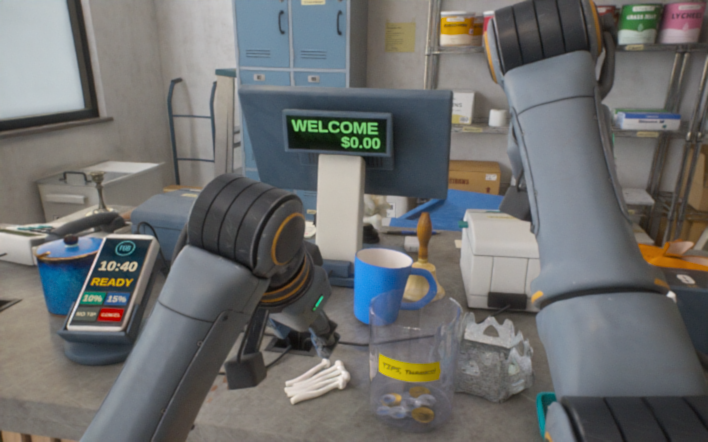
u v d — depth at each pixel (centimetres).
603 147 34.1
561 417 26.5
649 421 25.0
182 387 35.9
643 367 27.4
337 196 100.2
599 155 33.7
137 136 335.3
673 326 27.9
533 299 33.1
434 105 92.7
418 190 106.1
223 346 38.1
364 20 309.2
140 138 338.3
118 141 318.4
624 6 257.2
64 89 287.9
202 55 346.6
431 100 92.2
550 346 30.9
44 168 267.6
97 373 74.7
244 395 69.8
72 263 86.7
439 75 319.3
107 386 71.9
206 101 355.6
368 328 86.4
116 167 292.3
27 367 76.3
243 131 307.4
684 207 270.0
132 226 103.9
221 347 37.9
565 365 28.7
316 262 50.4
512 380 69.9
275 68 292.2
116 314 76.8
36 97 271.1
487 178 293.5
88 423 68.6
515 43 38.7
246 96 99.2
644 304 28.4
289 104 98.5
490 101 317.7
